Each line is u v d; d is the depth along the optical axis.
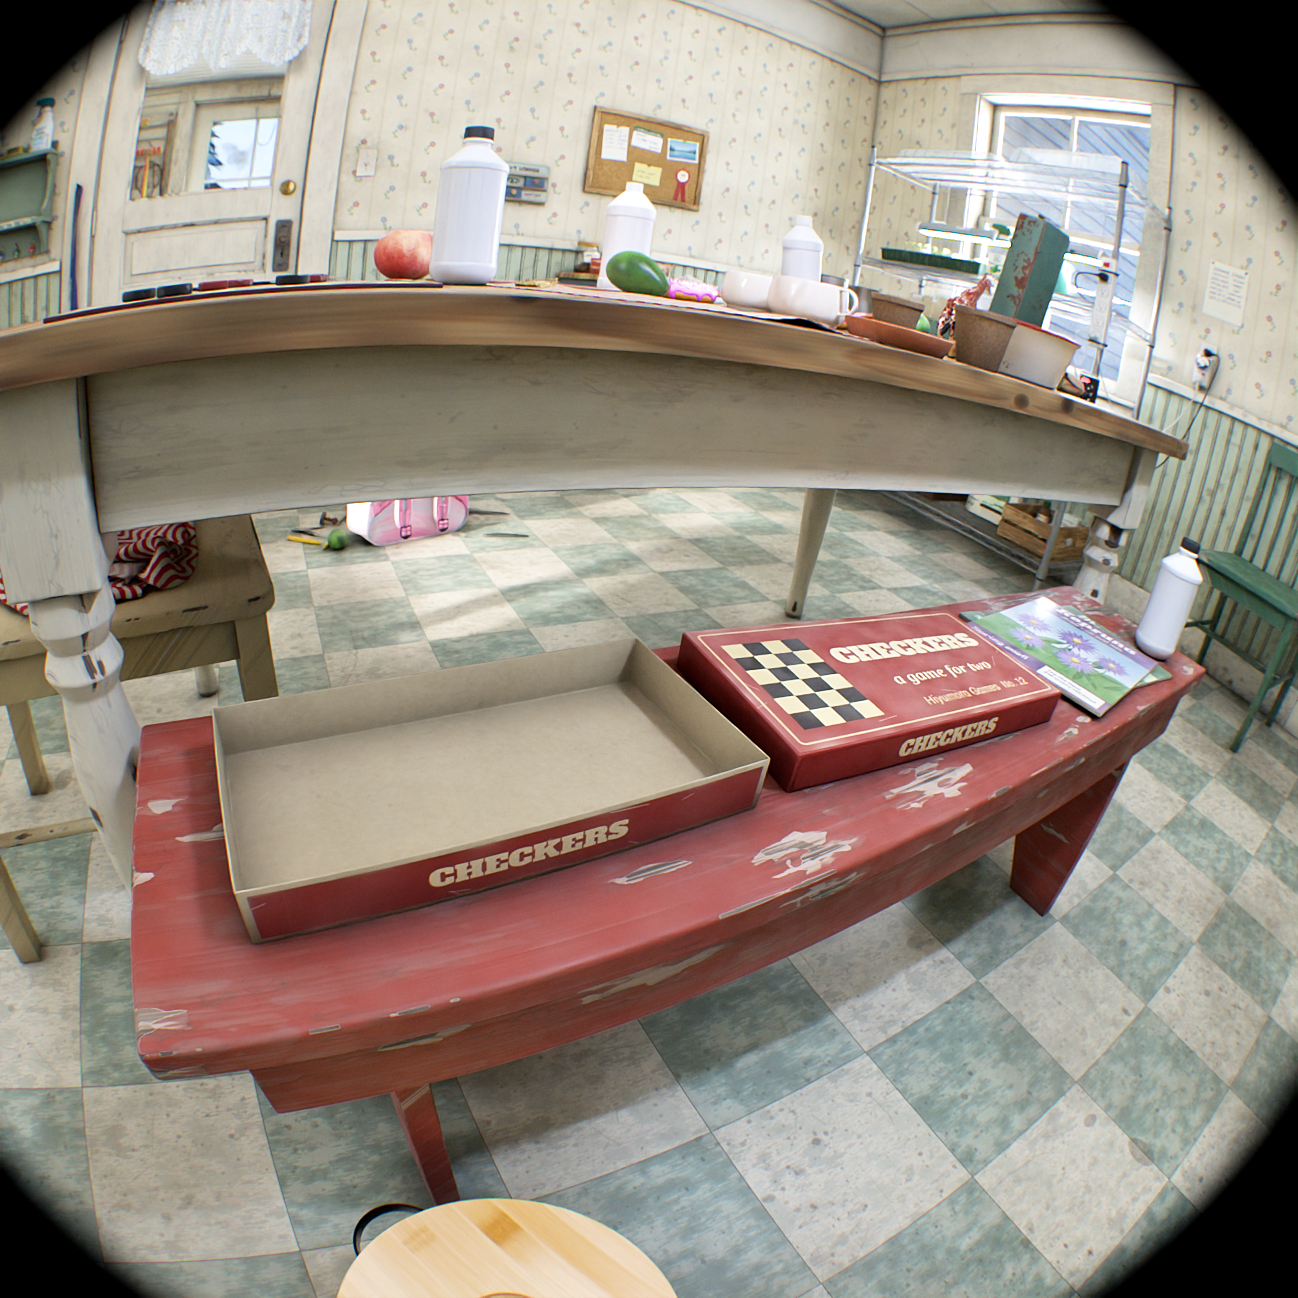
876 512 2.917
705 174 2.642
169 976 0.286
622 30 2.125
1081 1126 0.618
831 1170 0.607
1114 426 0.766
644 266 0.816
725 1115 0.673
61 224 1.607
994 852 1.104
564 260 2.608
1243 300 1.521
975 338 0.721
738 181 2.717
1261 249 1.378
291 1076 0.309
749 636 0.623
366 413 0.441
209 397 0.384
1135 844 1.131
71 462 0.340
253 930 0.314
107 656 0.430
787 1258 0.509
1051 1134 0.616
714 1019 0.794
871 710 0.537
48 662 0.405
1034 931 0.938
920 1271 0.479
